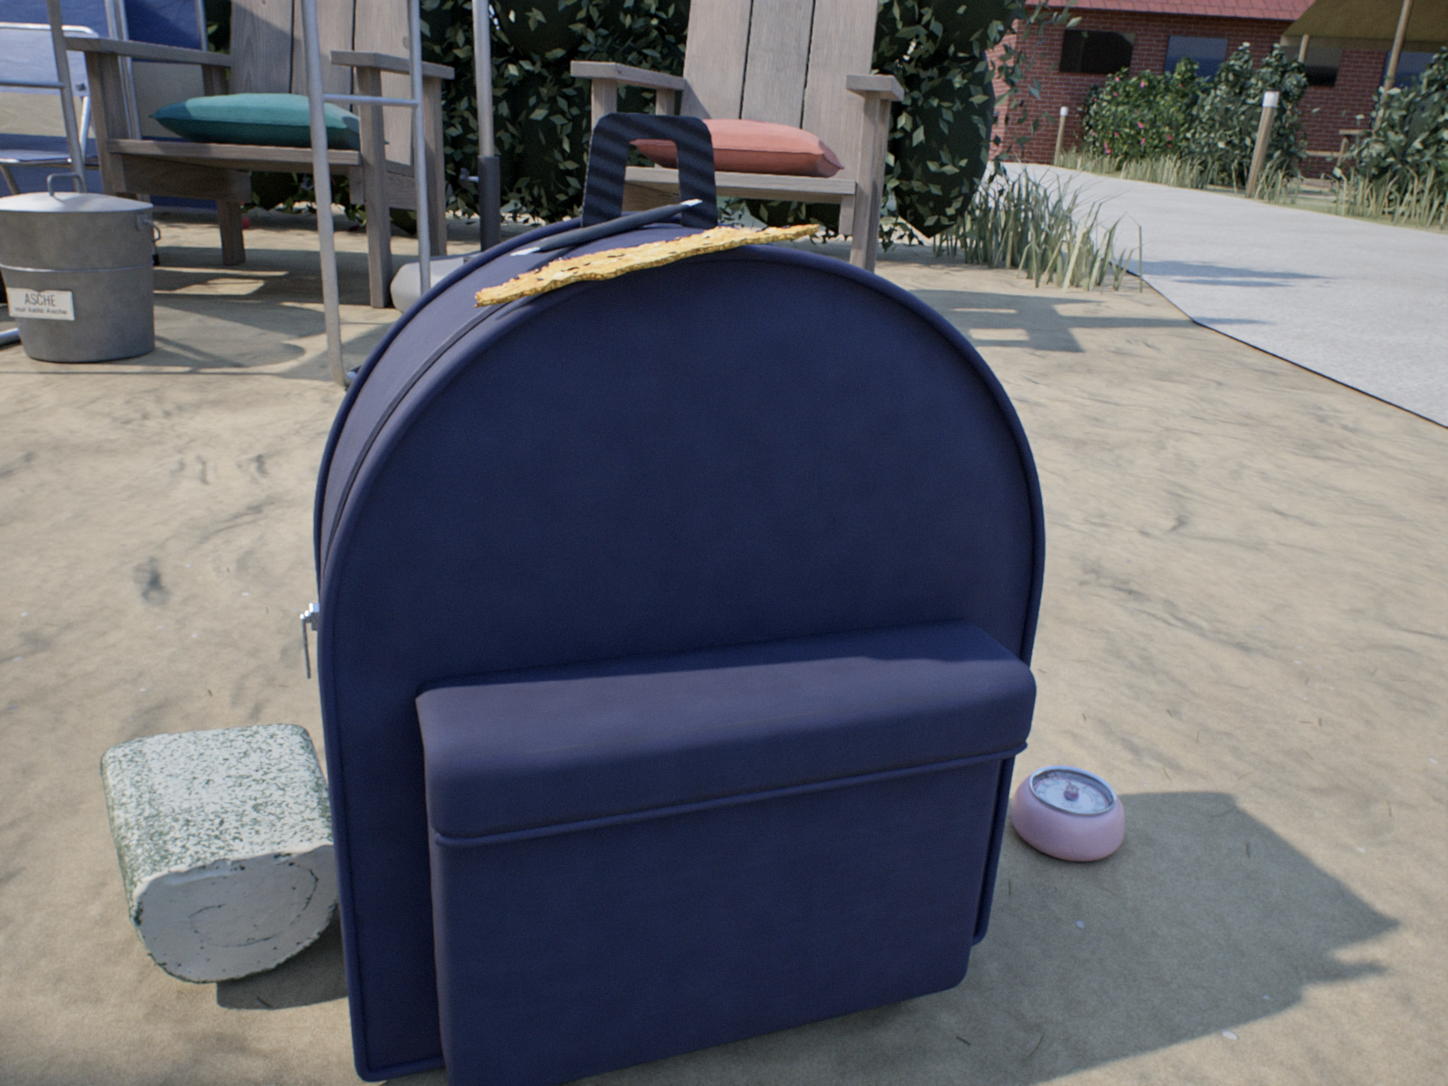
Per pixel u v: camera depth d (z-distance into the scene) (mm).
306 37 1590
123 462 1405
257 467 1411
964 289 3360
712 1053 564
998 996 609
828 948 535
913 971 564
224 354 2014
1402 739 900
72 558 1117
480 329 447
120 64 2777
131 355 1941
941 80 3618
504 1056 494
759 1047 569
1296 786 826
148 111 3132
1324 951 655
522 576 460
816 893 519
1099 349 2502
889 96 2524
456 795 422
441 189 3041
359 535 440
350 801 476
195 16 3037
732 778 461
